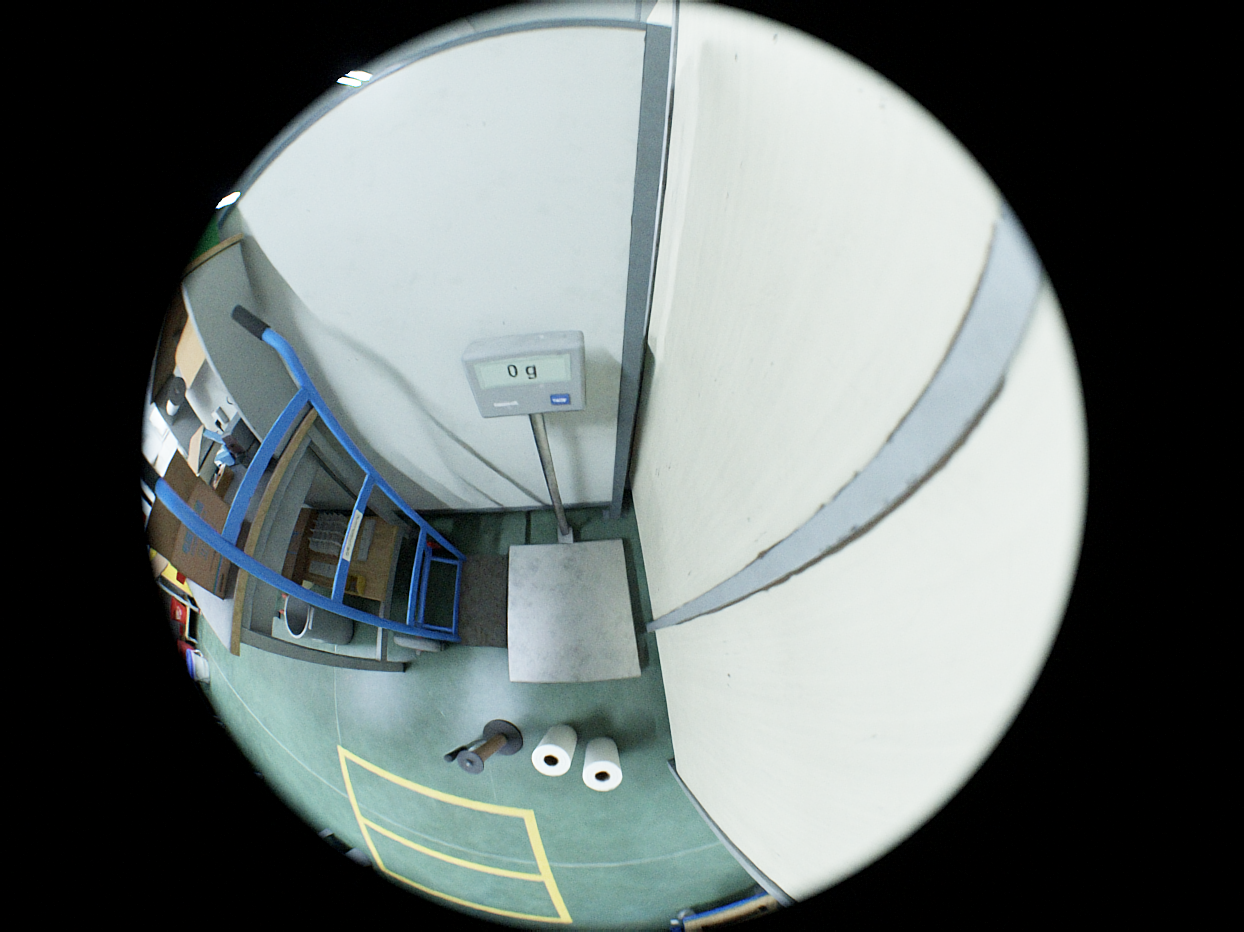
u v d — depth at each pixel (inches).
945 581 2.30
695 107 5.57
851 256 3.80
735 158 5.91
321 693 16.07
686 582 19.48
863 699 3.40
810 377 6.80
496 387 17.74
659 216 16.11
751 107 2.95
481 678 27.83
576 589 34.96
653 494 29.05
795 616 7.49
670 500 23.05
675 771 18.08
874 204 2.18
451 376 20.64
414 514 26.13
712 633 14.45
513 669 27.23
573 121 6.65
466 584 36.28
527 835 10.73
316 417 19.07
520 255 14.00
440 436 26.01
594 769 15.83
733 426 12.09
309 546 25.64
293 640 19.63
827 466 6.51
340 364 15.86
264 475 10.89
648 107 5.86
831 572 6.12
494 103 4.27
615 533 43.87
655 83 4.10
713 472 14.62
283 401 12.46
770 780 5.21
